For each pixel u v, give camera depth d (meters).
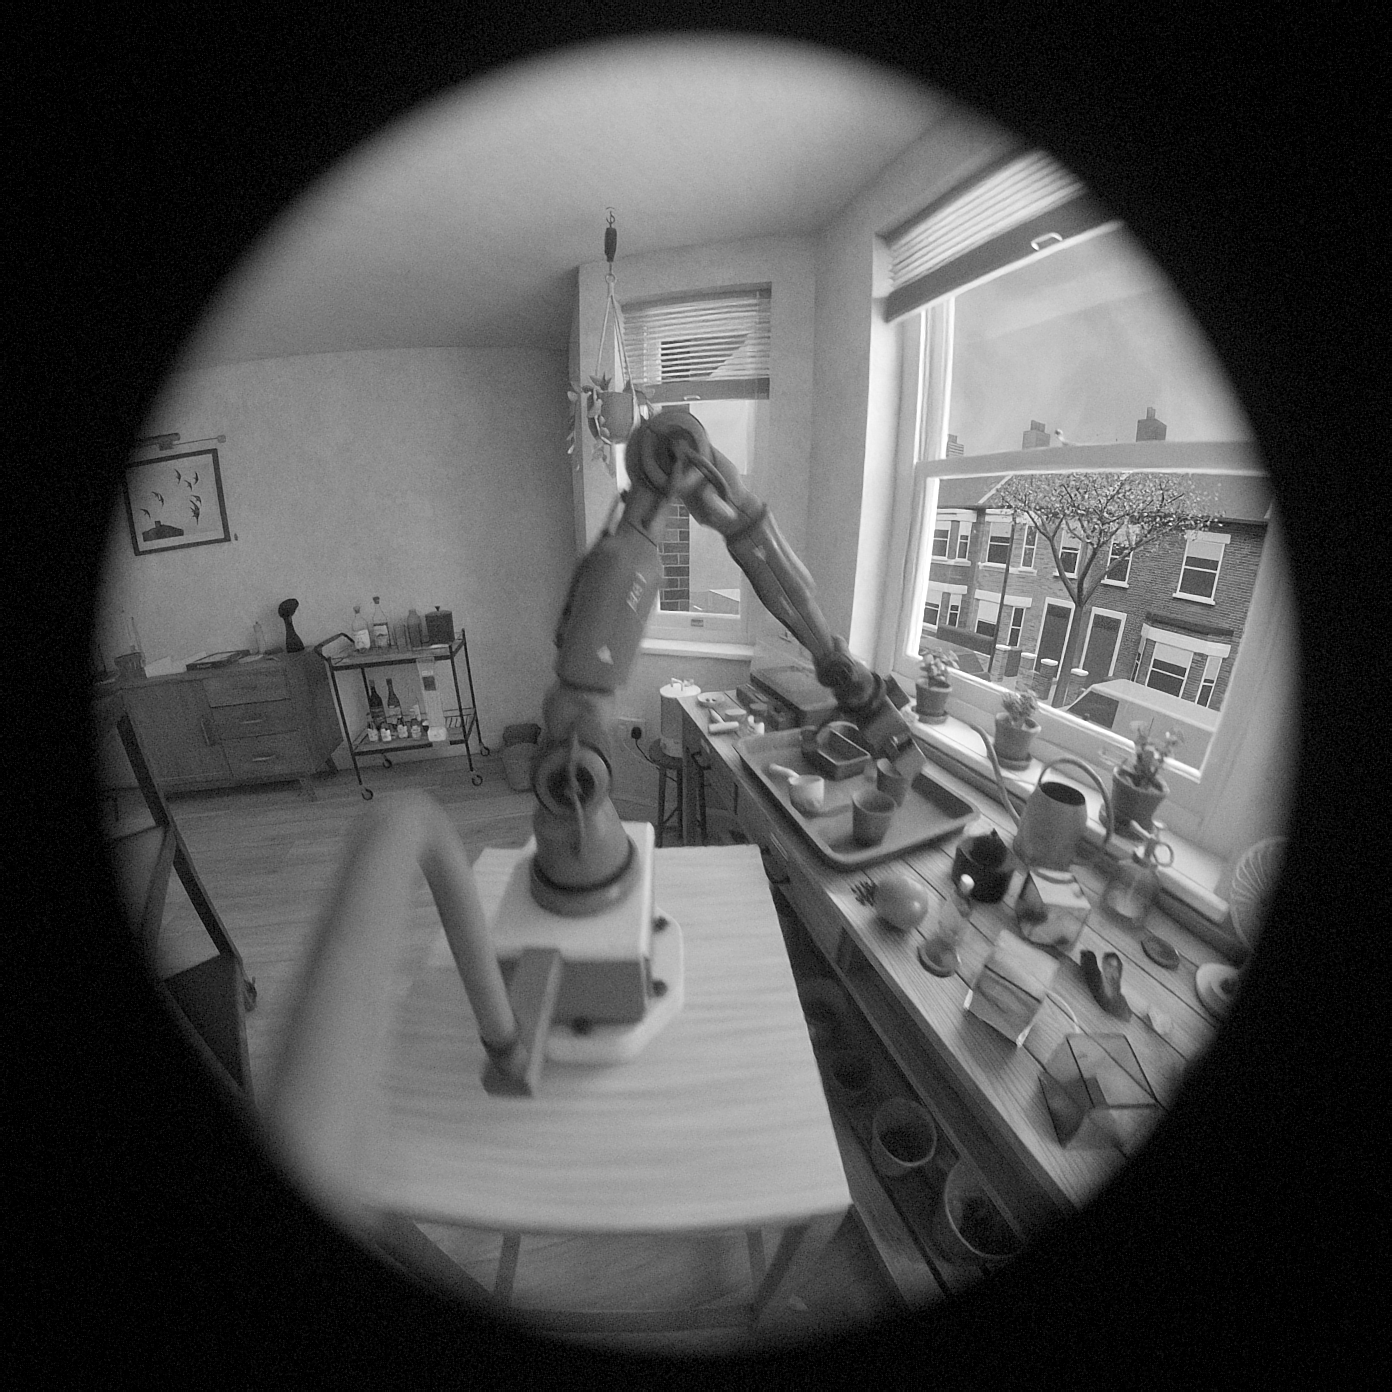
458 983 0.536
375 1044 0.080
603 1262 0.705
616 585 0.381
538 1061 0.315
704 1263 0.711
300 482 2.077
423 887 1.736
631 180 1.058
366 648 2.220
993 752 0.825
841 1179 0.343
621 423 1.362
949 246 0.899
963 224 0.827
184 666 1.862
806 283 1.354
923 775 0.941
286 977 1.242
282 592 2.205
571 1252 0.717
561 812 0.426
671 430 0.347
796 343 1.431
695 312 1.521
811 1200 0.328
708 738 1.214
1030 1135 0.335
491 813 2.265
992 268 0.793
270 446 1.959
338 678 2.460
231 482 1.930
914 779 0.963
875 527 1.351
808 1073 0.445
